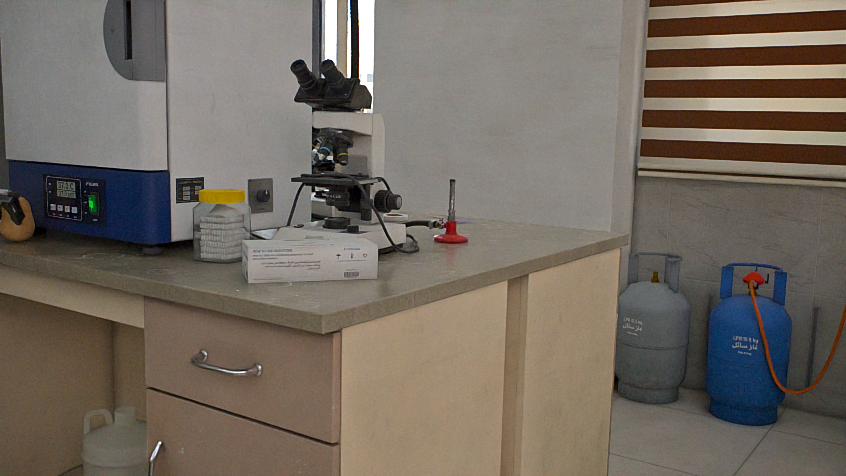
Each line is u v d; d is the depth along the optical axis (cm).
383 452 134.7
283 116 186.9
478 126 379.0
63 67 169.8
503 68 368.6
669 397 340.9
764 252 338.3
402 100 401.6
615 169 345.8
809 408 334.7
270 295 130.0
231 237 159.3
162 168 161.1
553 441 190.4
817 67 313.9
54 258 158.3
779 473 274.1
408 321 136.8
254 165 181.1
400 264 161.0
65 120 171.3
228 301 129.3
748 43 327.1
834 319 326.0
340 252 143.1
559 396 190.6
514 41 364.1
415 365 139.9
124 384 238.2
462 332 151.6
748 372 312.9
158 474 149.1
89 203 168.1
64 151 172.6
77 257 160.1
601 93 343.8
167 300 138.0
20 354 216.5
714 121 337.4
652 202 362.8
